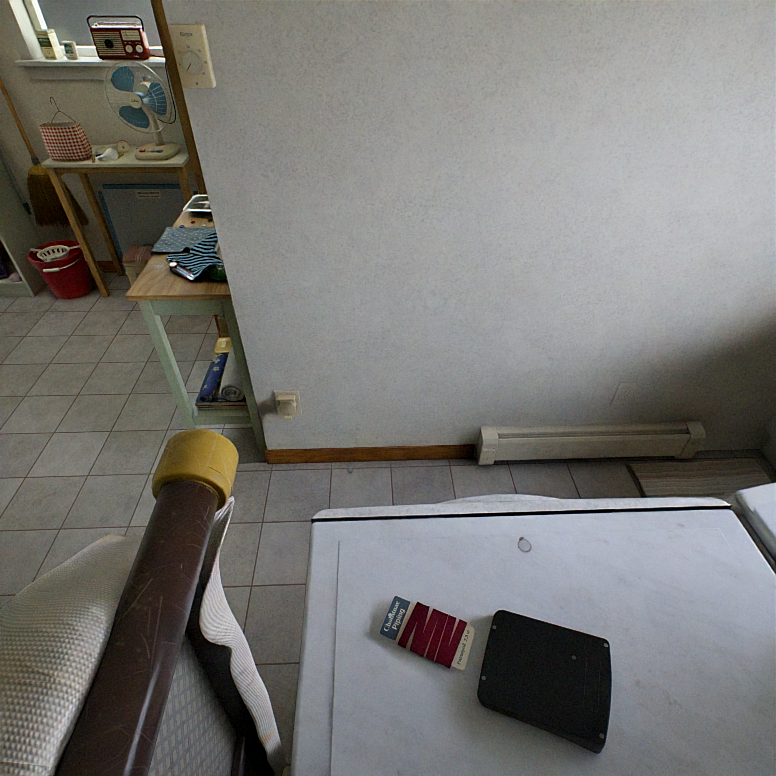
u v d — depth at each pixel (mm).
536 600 678
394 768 538
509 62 1161
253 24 1092
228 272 1493
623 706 584
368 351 1718
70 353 2640
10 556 1759
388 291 1561
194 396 2396
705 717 576
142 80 2587
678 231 1466
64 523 1861
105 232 3064
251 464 2083
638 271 1551
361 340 1685
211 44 1113
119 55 2506
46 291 3113
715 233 1476
